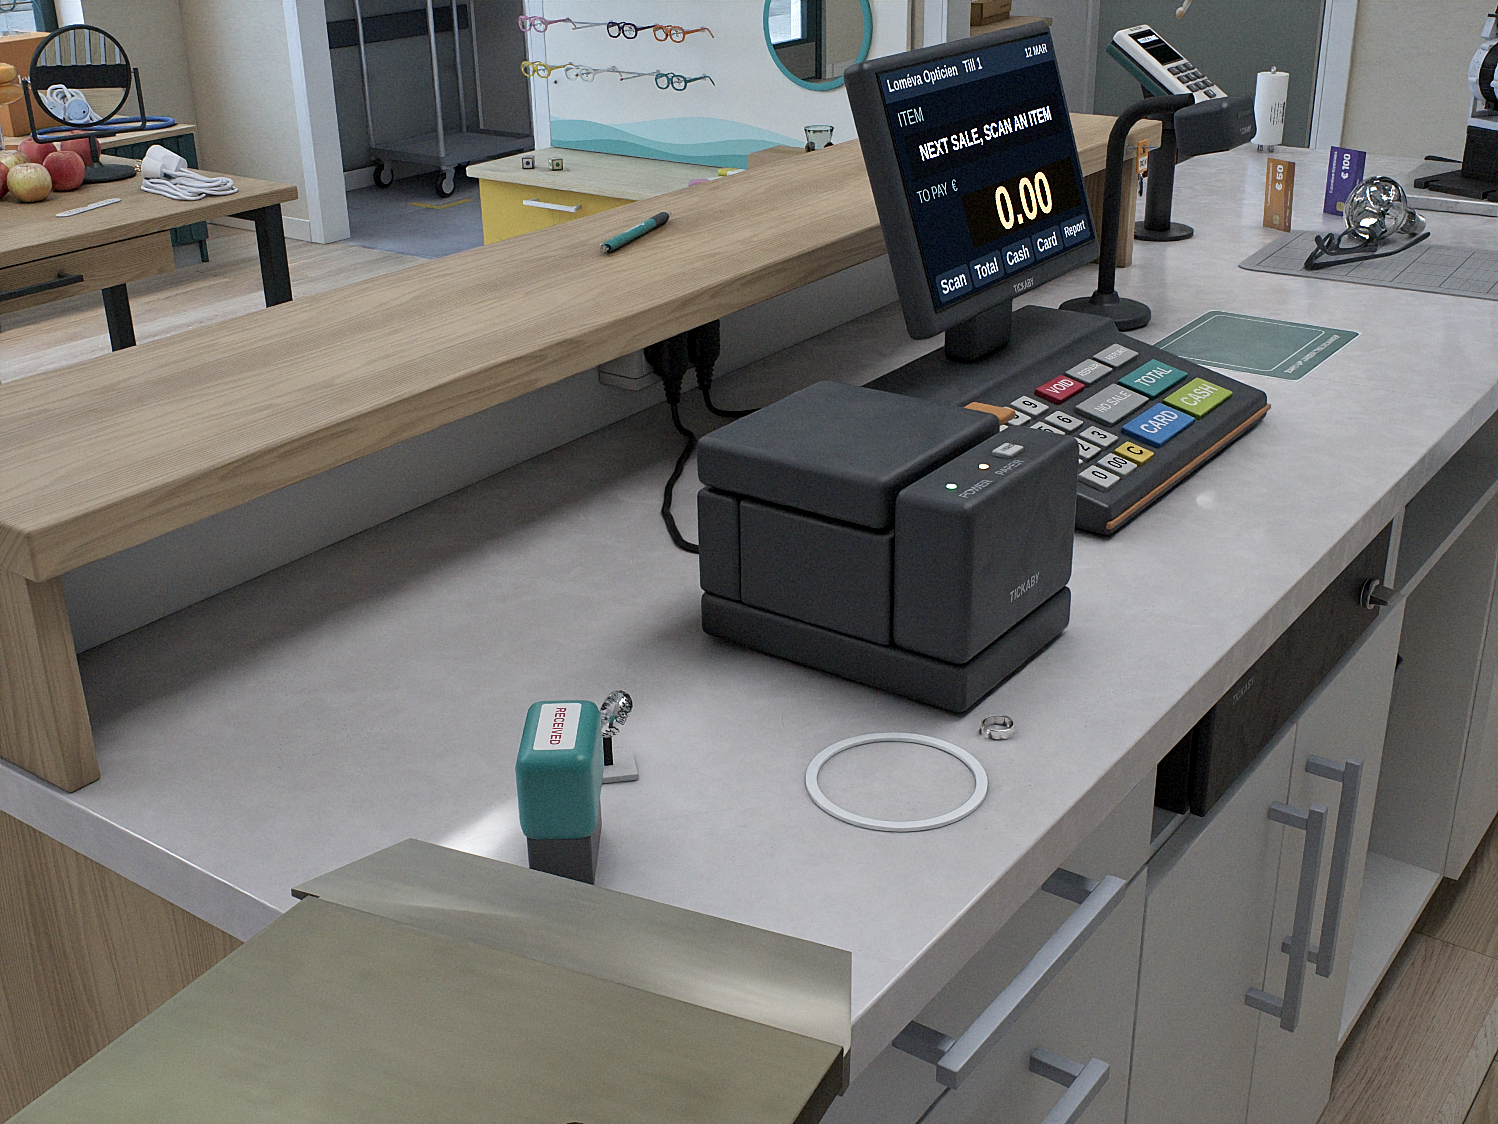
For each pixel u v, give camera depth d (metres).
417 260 5.864
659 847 0.878
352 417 1.016
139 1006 0.976
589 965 0.457
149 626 1.130
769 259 1.345
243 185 3.345
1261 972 1.478
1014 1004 0.886
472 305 1.235
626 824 0.898
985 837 0.881
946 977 0.822
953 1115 0.967
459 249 6.001
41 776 0.951
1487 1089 2.011
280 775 0.951
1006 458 1.007
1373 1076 2.035
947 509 0.947
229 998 0.435
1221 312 1.772
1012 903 0.870
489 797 0.926
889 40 4.439
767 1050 0.417
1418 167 2.362
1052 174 1.426
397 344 1.148
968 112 1.331
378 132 7.045
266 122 6.089
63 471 0.935
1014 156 1.381
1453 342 1.661
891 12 4.408
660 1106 0.396
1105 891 0.976
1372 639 1.535
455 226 6.339
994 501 0.961
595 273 1.314
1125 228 1.933
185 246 5.831
